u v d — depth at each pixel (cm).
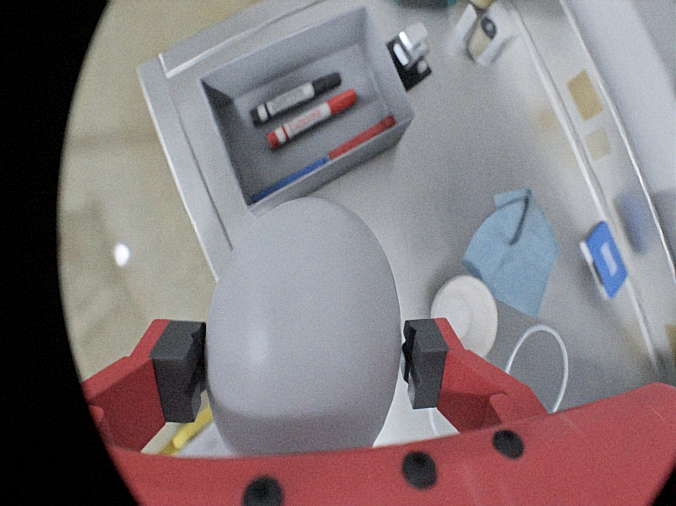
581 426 5.6
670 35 38.1
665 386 6.7
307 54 42.2
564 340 51.5
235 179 33.3
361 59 47.0
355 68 46.5
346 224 8.9
